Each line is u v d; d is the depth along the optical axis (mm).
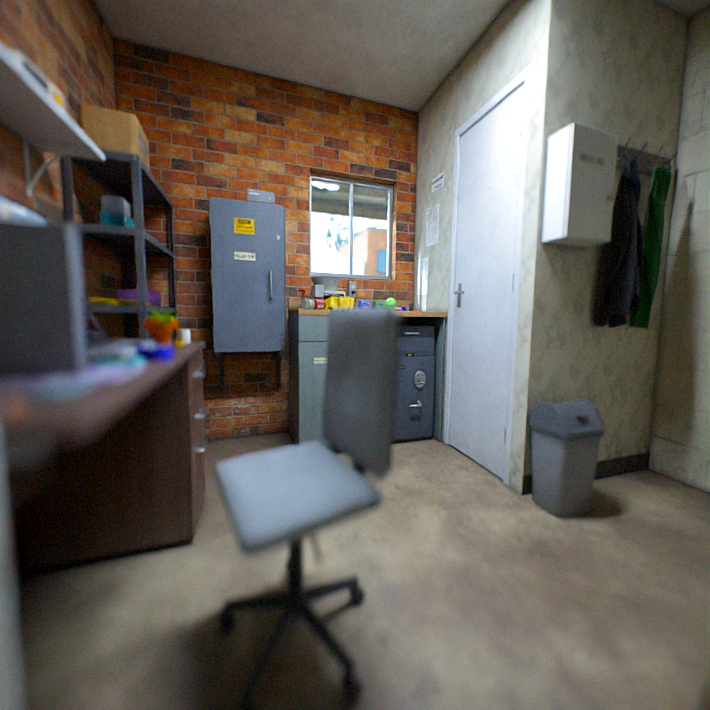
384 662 1002
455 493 1961
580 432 1671
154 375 859
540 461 1819
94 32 2011
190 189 2519
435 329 2774
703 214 2017
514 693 925
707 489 2020
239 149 2605
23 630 1084
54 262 759
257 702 894
